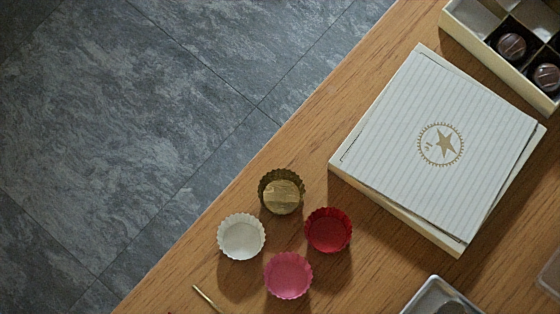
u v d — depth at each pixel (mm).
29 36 1974
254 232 906
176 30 1978
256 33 1975
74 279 1814
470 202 893
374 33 971
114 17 1987
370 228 908
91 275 1817
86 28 1980
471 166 904
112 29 1979
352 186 921
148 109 1924
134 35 1974
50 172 1882
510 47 942
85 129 1910
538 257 898
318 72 1948
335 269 895
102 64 1954
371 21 1984
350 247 902
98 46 1967
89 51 1963
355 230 907
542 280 891
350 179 908
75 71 1950
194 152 1896
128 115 1920
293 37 1972
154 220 1852
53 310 1795
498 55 927
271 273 894
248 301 886
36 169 1884
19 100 1930
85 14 1990
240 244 902
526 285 889
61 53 1962
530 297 886
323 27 1979
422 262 897
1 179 1877
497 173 901
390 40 968
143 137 1905
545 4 979
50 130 1910
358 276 893
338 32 1976
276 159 929
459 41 964
